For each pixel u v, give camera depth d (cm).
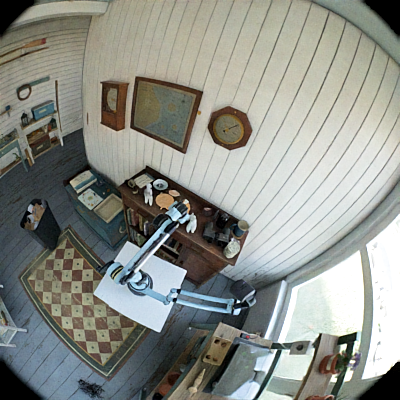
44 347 49.1
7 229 106.2
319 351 26.8
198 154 100.5
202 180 111.0
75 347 70.2
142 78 81.1
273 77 54.7
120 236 160.4
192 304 55.7
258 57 51.4
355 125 45.1
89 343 80.8
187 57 64.8
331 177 66.2
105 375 60.9
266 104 64.6
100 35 66.7
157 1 40.9
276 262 121.9
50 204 163.1
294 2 20.9
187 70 70.1
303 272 104.1
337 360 18.0
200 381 42.7
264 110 66.8
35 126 183.1
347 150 54.0
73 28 103.3
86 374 52.3
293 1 20.6
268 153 78.9
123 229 154.4
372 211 57.7
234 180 98.9
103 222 130.4
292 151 71.4
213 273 118.5
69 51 142.3
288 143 70.3
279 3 25.2
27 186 161.8
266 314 112.3
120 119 106.6
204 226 107.4
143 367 82.0
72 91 220.1
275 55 47.1
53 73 148.8
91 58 85.2
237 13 38.2
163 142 104.7
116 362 77.0
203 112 82.4
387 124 32.0
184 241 107.7
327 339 30.1
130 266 49.0
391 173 40.9
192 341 101.2
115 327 103.9
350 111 43.3
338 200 69.5
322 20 21.3
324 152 62.1
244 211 108.7
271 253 118.8
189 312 136.3
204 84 72.2
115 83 84.3
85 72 97.5
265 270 134.9
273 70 52.5
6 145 109.1
